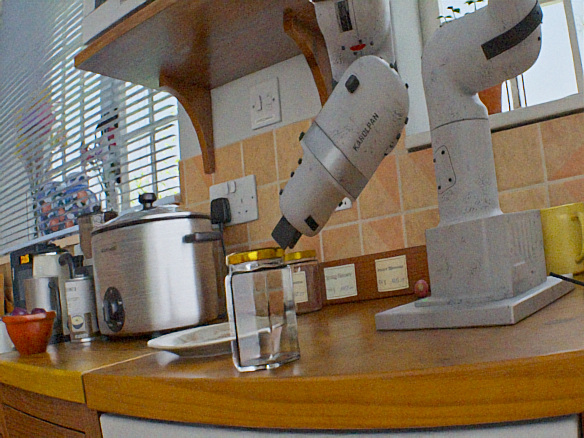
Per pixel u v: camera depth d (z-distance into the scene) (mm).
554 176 921
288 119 1149
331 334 662
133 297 870
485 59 585
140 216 888
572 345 370
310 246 1116
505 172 957
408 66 1121
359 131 487
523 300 523
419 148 1032
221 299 1213
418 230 1022
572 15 1147
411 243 1027
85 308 955
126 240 877
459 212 612
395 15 1076
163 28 871
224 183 1200
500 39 560
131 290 872
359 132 487
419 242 1020
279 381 450
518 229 576
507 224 559
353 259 1055
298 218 493
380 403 411
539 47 575
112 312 865
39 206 1602
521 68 580
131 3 854
